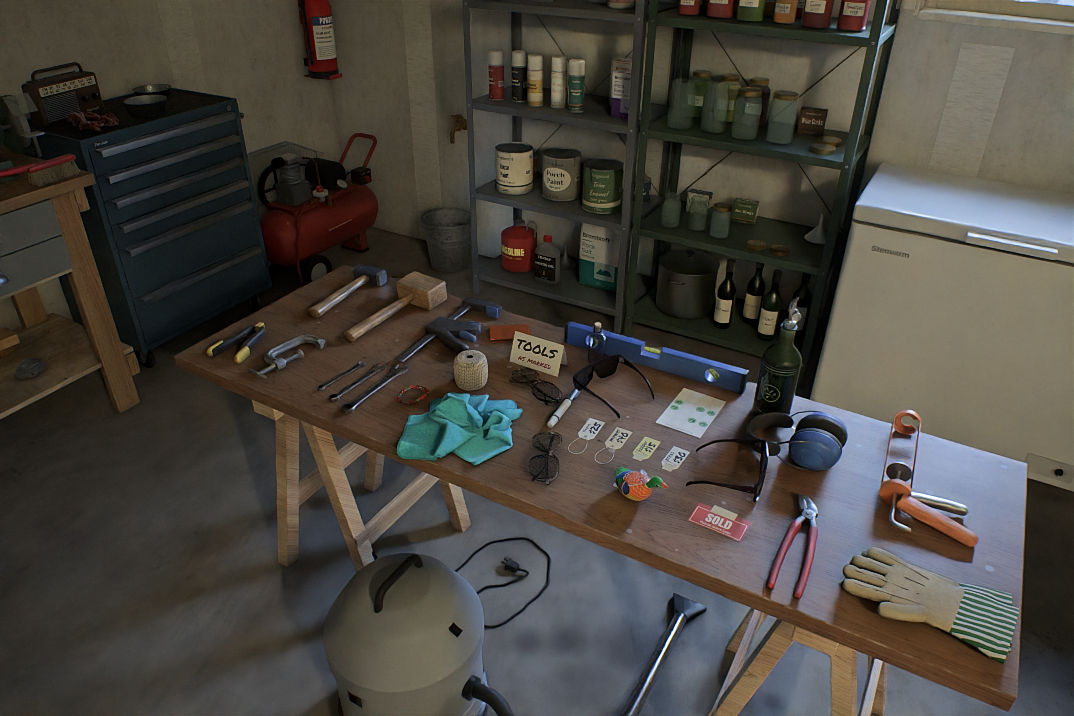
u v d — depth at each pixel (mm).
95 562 2217
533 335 1909
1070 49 2425
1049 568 2234
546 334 1914
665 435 1569
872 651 1151
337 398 1656
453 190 3985
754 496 1381
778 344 1537
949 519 1327
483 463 1488
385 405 1648
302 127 3969
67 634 2000
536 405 1654
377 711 1558
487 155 3776
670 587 2170
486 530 2355
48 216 2378
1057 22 2449
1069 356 2283
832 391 2740
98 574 2178
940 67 2637
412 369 1771
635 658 1968
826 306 3246
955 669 1099
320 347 1828
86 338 2867
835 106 2870
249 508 2422
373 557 1833
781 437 1567
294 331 1913
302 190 3612
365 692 1517
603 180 3134
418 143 3958
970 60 2580
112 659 1938
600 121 2959
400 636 1506
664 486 1320
